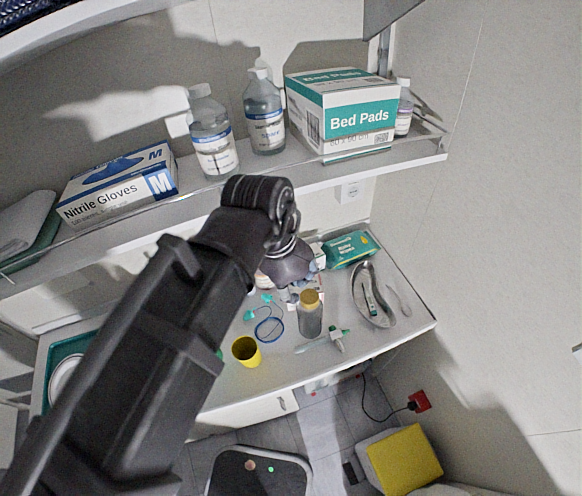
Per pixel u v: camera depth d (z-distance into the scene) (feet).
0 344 2.587
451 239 1.904
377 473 2.602
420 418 3.234
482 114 1.232
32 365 3.205
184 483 3.671
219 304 0.703
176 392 0.533
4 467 3.204
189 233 2.466
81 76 1.182
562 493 1.050
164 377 0.505
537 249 1.170
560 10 0.590
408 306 2.527
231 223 0.794
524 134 1.029
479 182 1.457
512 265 1.380
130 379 0.503
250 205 0.909
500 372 1.644
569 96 0.731
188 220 1.373
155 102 1.498
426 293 2.467
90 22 0.664
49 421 0.336
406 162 1.550
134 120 1.531
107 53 1.153
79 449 0.401
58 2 0.563
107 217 1.467
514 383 1.507
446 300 2.174
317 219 2.917
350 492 3.422
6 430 3.660
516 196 1.217
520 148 1.085
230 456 3.352
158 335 0.561
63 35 0.690
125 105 1.433
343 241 2.959
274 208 0.891
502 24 0.848
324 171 1.531
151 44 1.217
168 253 0.575
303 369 2.284
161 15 1.111
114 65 1.222
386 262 2.926
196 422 2.515
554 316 1.129
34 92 1.112
